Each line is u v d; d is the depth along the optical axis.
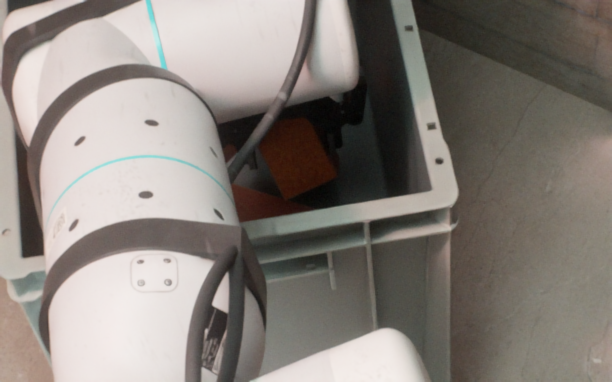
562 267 1.343
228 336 0.700
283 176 1.311
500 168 1.399
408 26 1.090
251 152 0.938
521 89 1.442
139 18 0.954
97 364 0.724
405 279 1.114
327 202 1.377
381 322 1.166
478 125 1.424
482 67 1.458
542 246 1.355
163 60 0.951
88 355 0.728
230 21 0.952
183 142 0.841
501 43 1.433
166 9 0.955
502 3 1.386
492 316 1.323
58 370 0.744
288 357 1.192
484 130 1.421
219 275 0.715
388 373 0.658
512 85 1.445
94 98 0.870
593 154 1.400
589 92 1.417
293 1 0.954
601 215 1.367
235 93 0.968
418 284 1.123
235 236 0.760
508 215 1.373
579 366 1.293
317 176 1.310
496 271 1.345
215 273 0.714
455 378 1.295
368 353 0.671
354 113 1.257
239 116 0.994
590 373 1.289
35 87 0.940
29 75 0.944
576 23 1.351
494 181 1.392
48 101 0.906
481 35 1.441
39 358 1.330
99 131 0.842
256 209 1.318
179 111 0.868
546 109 1.429
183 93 0.891
